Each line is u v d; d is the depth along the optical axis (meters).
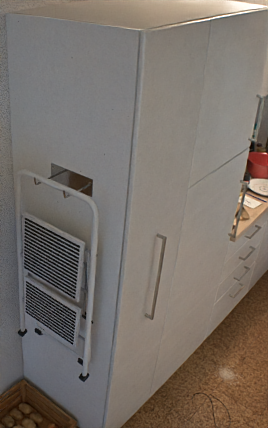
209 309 2.690
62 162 1.722
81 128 1.587
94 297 1.897
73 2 1.815
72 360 2.205
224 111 1.818
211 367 2.831
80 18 1.461
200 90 1.611
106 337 1.943
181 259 2.066
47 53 1.559
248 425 2.460
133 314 1.922
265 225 2.911
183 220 1.922
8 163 1.927
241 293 3.110
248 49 1.778
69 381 2.302
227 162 2.043
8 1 1.613
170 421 2.528
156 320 2.136
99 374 2.087
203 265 2.310
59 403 2.470
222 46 1.611
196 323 2.610
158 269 1.846
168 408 2.601
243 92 1.889
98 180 1.626
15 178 1.797
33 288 1.988
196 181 1.867
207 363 2.860
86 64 1.459
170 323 2.291
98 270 1.814
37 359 2.449
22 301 2.118
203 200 1.993
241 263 2.816
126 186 1.544
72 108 1.579
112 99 1.442
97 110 1.504
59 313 1.912
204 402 2.617
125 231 1.631
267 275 3.546
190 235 2.035
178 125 1.589
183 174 1.757
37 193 1.901
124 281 1.744
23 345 2.499
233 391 2.666
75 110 1.573
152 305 1.949
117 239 1.672
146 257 1.799
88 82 1.484
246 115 2.001
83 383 2.215
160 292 2.038
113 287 1.788
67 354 2.216
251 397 2.617
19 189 1.820
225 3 1.846
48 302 1.941
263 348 2.928
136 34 1.285
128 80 1.370
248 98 1.950
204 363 2.862
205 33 1.494
